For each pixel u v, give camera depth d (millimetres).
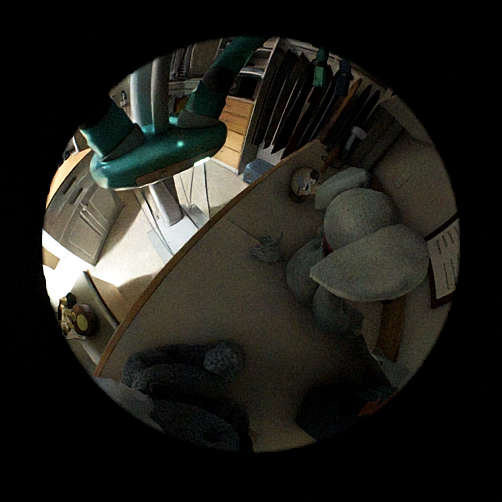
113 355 97
